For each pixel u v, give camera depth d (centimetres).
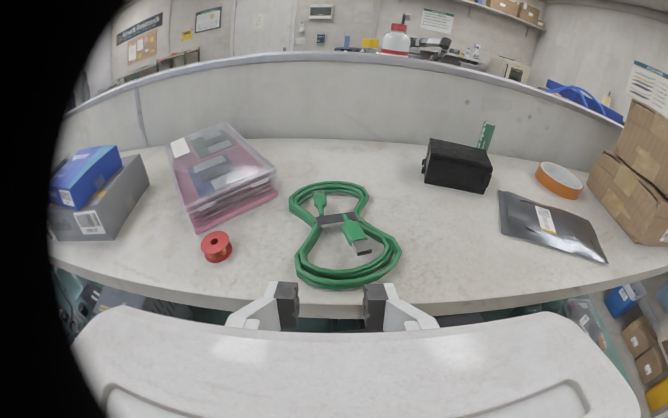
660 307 146.7
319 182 27.3
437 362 7.3
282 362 6.3
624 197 32.7
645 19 121.0
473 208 29.9
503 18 283.3
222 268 18.0
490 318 66.0
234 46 256.2
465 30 295.4
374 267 20.2
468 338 8.4
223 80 29.0
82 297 34.1
